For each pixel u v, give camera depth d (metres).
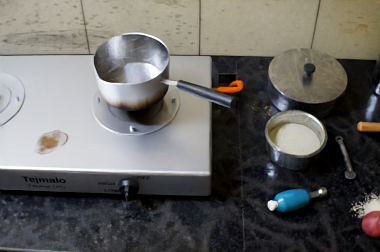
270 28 1.402
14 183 1.138
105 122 1.181
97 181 1.121
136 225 1.128
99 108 1.209
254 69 1.442
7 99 1.231
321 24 1.385
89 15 1.383
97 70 1.156
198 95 1.043
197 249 1.091
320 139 1.239
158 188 1.133
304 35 1.415
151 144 1.144
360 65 1.456
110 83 1.073
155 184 1.123
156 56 1.199
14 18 1.390
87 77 1.279
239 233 1.115
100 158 1.119
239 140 1.280
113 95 1.103
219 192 1.183
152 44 1.182
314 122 1.246
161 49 1.169
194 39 1.437
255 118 1.326
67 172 1.102
